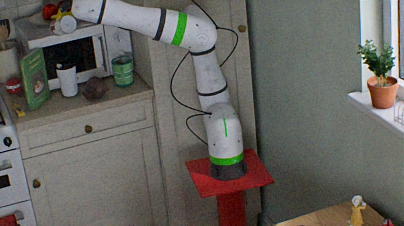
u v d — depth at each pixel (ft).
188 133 11.835
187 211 12.325
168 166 11.878
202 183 10.546
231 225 10.919
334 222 8.950
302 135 10.856
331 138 10.060
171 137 11.721
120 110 11.425
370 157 9.228
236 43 10.695
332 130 9.982
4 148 10.875
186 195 12.213
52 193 11.517
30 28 11.654
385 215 9.204
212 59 10.619
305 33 10.031
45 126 11.078
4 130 10.782
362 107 8.824
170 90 11.470
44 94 11.297
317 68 9.959
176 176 11.992
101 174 11.707
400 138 8.505
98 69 11.752
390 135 8.688
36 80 11.077
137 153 11.806
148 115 11.620
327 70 9.721
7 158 10.923
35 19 11.790
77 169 11.531
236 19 11.427
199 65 10.632
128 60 11.616
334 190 10.329
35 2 12.316
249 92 11.943
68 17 10.669
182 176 12.063
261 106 11.971
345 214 9.072
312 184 10.928
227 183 10.486
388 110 8.608
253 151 11.202
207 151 12.070
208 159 11.116
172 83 11.442
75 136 11.333
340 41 9.239
